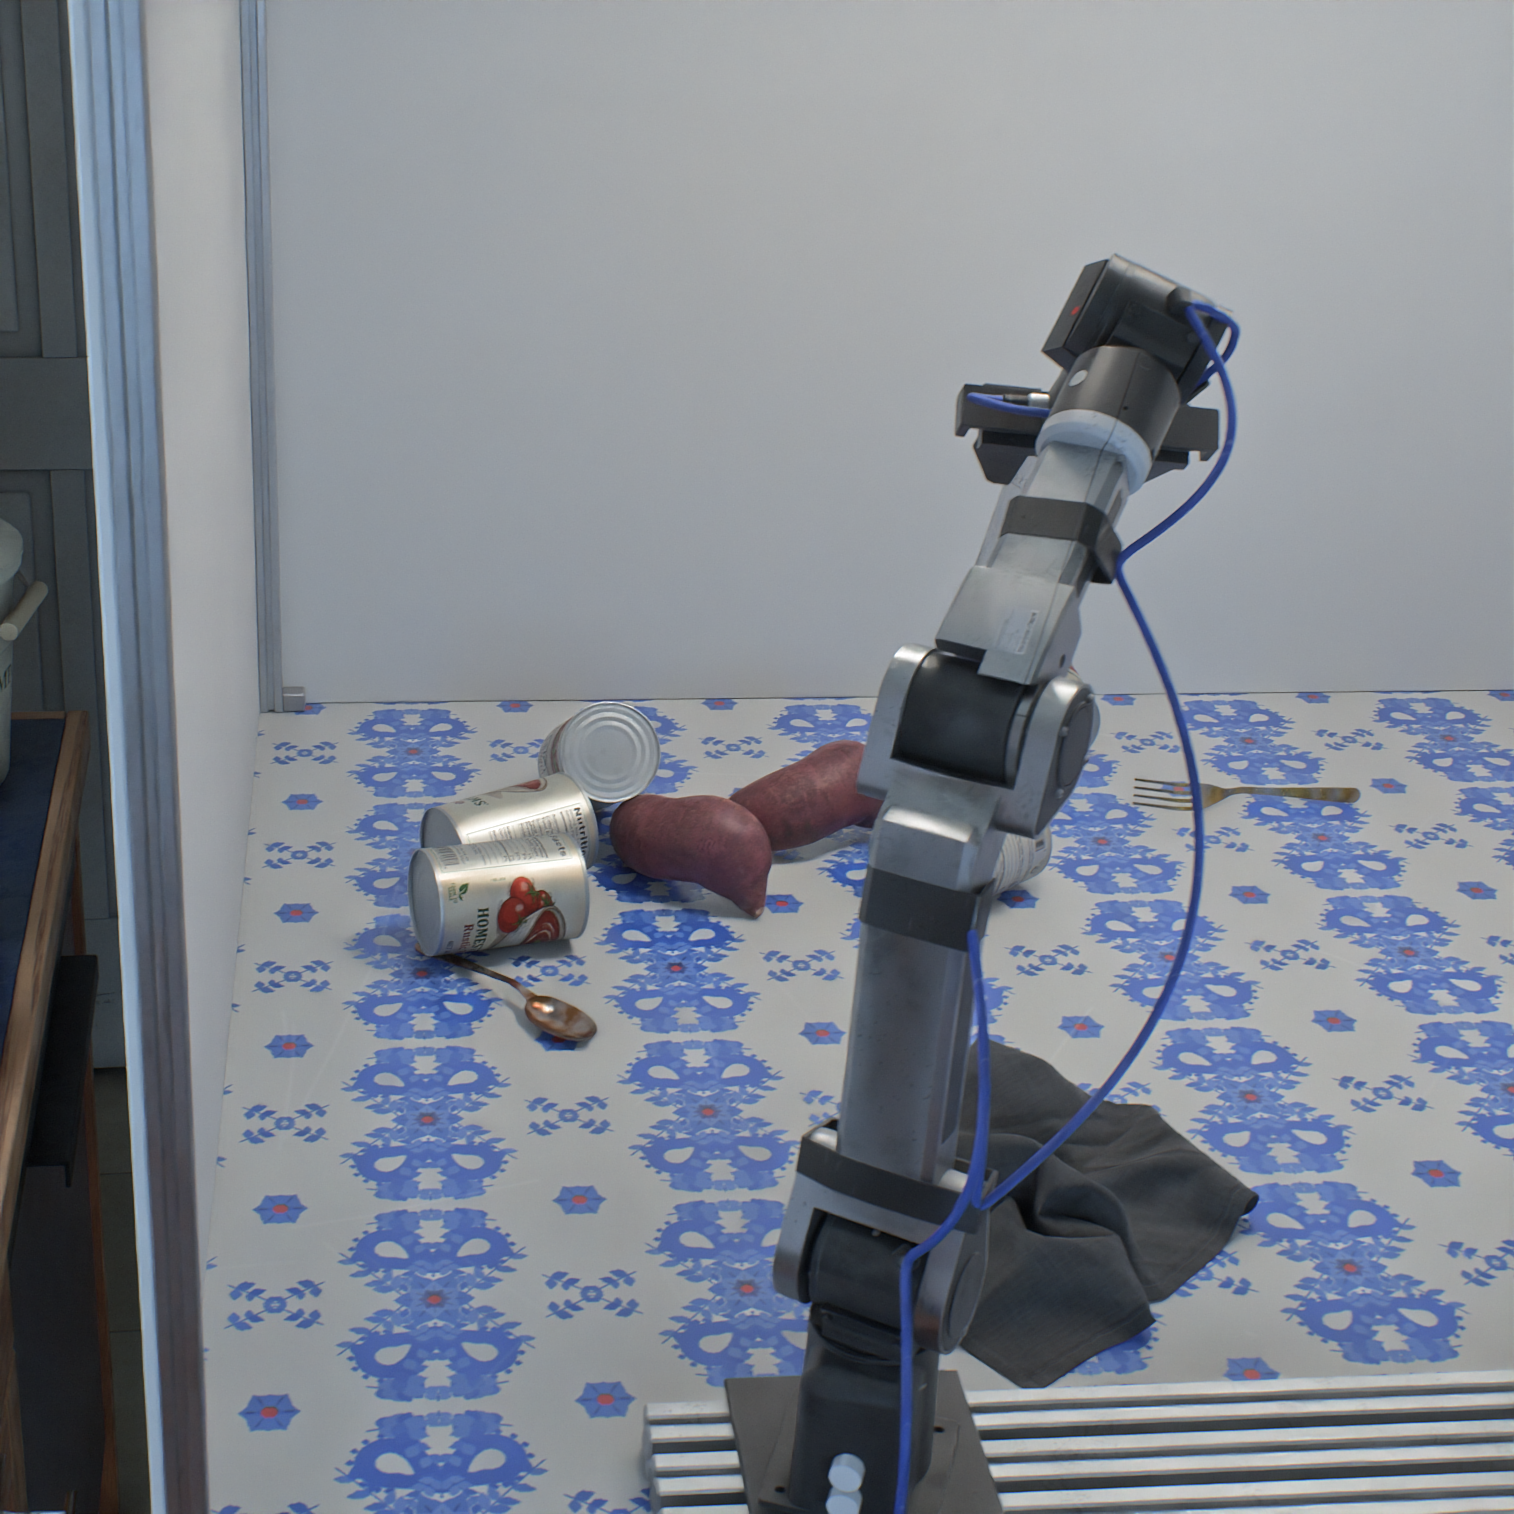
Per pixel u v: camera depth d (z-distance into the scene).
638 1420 1.363
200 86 1.502
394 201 2.045
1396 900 1.941
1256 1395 1.355
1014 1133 1.581
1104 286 1.276
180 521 1.322
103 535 0.982
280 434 2.116
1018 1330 1.440
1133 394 1.244
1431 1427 1.333
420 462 2.138
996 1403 1.341
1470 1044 1.748
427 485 2.146
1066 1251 1.451
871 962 1.180
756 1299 1.463
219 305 1.670
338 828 1.997
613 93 2.027
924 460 2.180
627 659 2.230
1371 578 2.268
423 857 1.801
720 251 2.088
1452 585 2.278
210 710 1.548
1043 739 1.152
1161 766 2.152
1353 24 2.062
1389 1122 1.655
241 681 1.904
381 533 2.160
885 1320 1.218
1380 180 2.118
